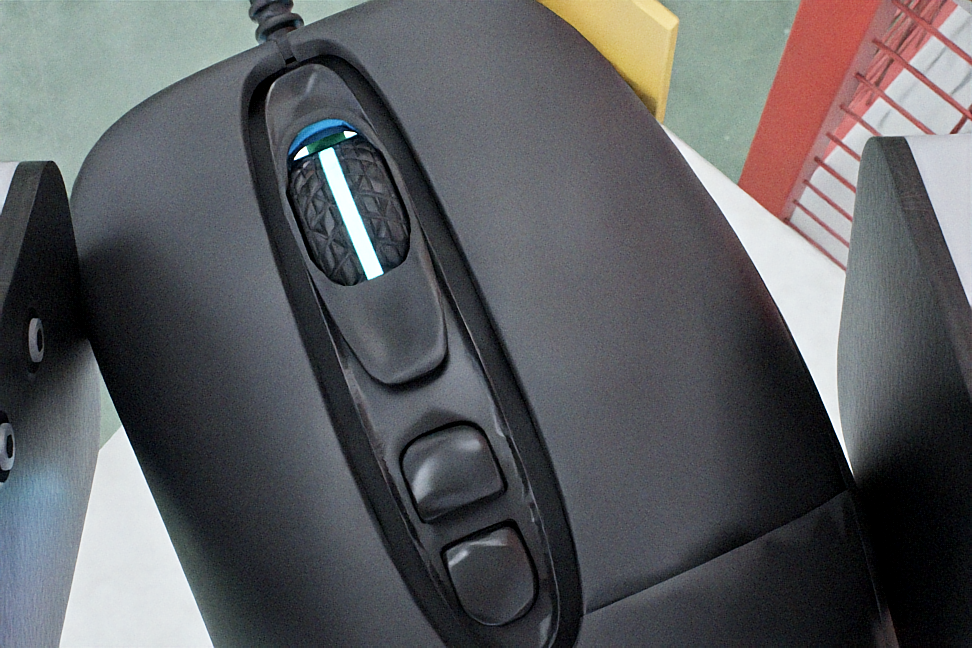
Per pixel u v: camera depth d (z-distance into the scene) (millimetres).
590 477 101
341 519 102
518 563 99
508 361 105
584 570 99
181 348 110
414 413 104
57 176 111
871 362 112
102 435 1293
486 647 99
